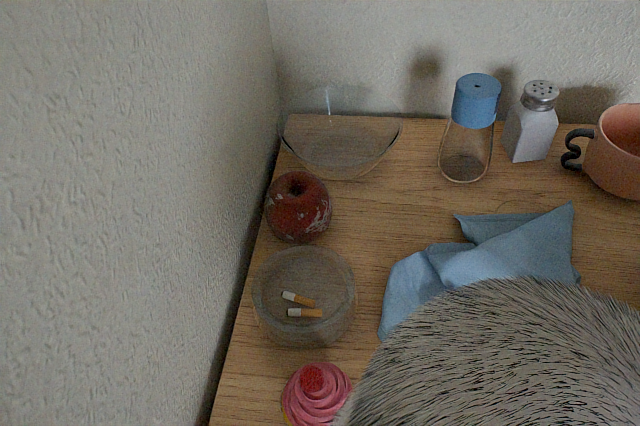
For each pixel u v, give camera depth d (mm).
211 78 454
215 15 455
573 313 194
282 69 706
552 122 599
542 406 166
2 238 215
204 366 481
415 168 649
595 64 643
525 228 552
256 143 624
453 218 591
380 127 705
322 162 665
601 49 627
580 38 619
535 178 626
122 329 321
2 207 214
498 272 502
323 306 524
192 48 407
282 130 773
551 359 175
